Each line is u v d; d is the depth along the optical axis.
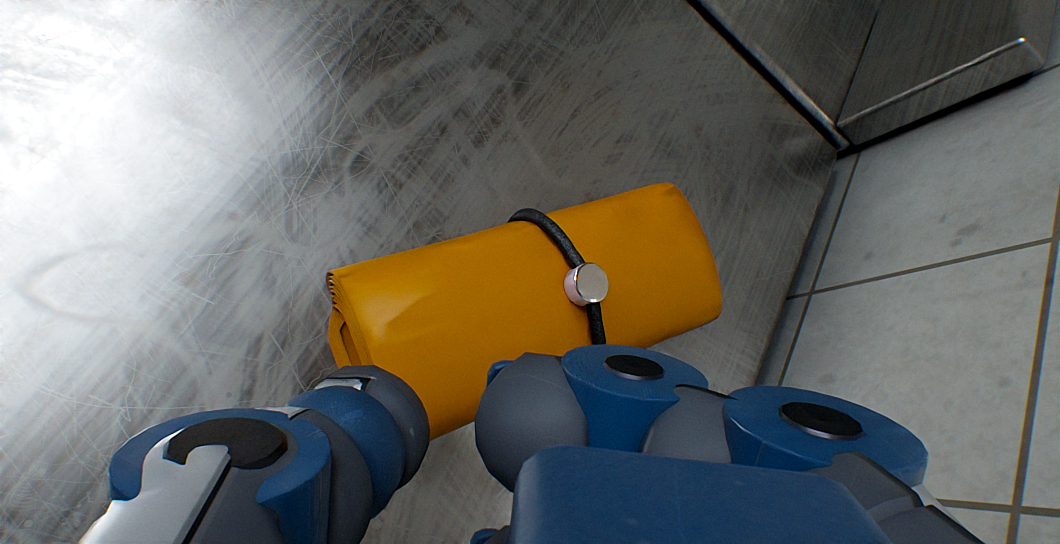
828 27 0.366
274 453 0.083
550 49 0.273
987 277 0.237
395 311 0.175
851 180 0.343
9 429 0.166
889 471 0.070
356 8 0.236
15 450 0.166
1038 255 0.226
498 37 0.262
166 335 0.187
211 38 0.211
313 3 0.229
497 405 0.091
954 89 0.300
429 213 0.232
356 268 0.182
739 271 0.294
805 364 0.285
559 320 0.199
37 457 0.168
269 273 0.203
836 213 0.336
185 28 0.208
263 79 0.215
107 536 0.067
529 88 0.263
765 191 0.313
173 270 0.191
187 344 0.189
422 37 0.246
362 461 0.098
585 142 0.270
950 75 0.296
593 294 0.198
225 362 0.192
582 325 0.205
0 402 0.167
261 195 0.207
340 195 0.219
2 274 0.173
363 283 0.177
